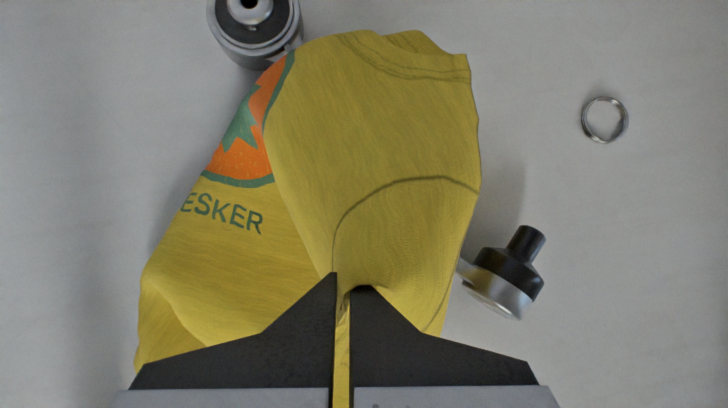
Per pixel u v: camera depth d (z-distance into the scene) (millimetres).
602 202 244
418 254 126
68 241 221
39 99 226
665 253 244
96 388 216
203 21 236
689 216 247
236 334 191
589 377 235
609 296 240
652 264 243
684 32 256
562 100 247
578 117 247
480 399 70
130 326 220
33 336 216
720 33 258
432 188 142
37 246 220
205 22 236
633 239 244
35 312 217
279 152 175
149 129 229
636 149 248
